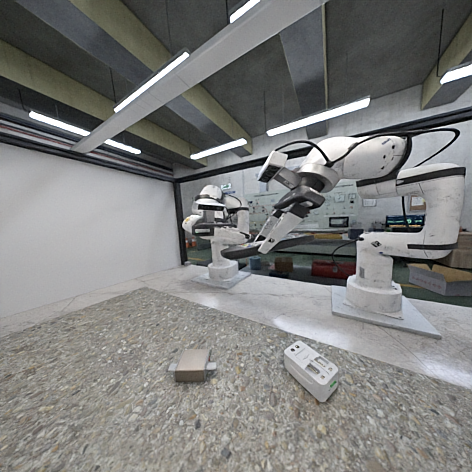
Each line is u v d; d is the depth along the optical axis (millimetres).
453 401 221
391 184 365
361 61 2378
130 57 1814
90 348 335
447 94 2483
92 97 2745
